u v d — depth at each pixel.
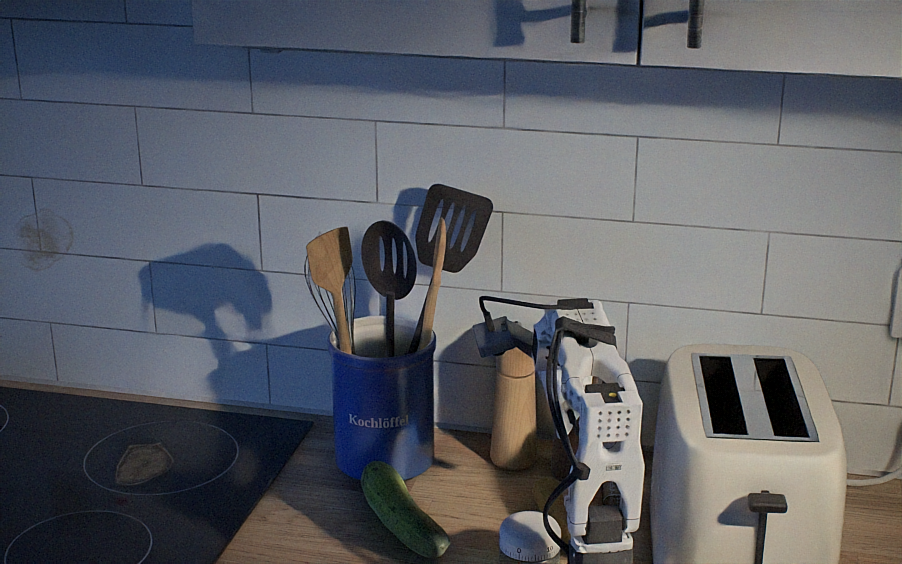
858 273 1.464
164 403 1.721
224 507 1.473
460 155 1.520
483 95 1.486
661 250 1.507
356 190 1.567
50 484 1.520
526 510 1.477
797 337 1.508
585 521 1.191
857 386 1.514
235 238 1.629
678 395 1.319
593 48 1.113
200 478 1.532
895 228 1.435
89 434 1.631
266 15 1.169
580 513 1.186
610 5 1.096
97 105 1.604
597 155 1.482
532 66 1.461
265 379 1.696
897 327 1.466
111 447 1.601
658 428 1.383
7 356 1.778
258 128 1.566
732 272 1.497
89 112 1.610
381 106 1.520
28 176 1.664
